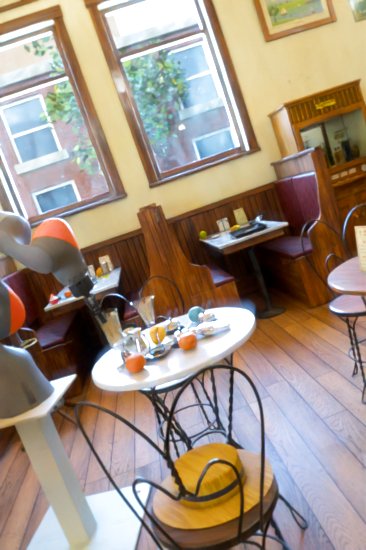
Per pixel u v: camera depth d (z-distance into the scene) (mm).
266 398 2504
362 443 1863
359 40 4620
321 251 3627
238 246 3634
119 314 4671
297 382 2563
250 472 1194
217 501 1113
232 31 4481
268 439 2122
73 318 4202
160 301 3536
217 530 1036
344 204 4266
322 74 4620
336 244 3633
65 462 1831
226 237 3975
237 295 3595
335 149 4323
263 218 4717
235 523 1039
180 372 1293
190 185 4605
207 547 998
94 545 1777
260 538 1553
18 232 1398
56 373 3513
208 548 998
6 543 1992
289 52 4561
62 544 1844
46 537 1923
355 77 4659
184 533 1062
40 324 4598
